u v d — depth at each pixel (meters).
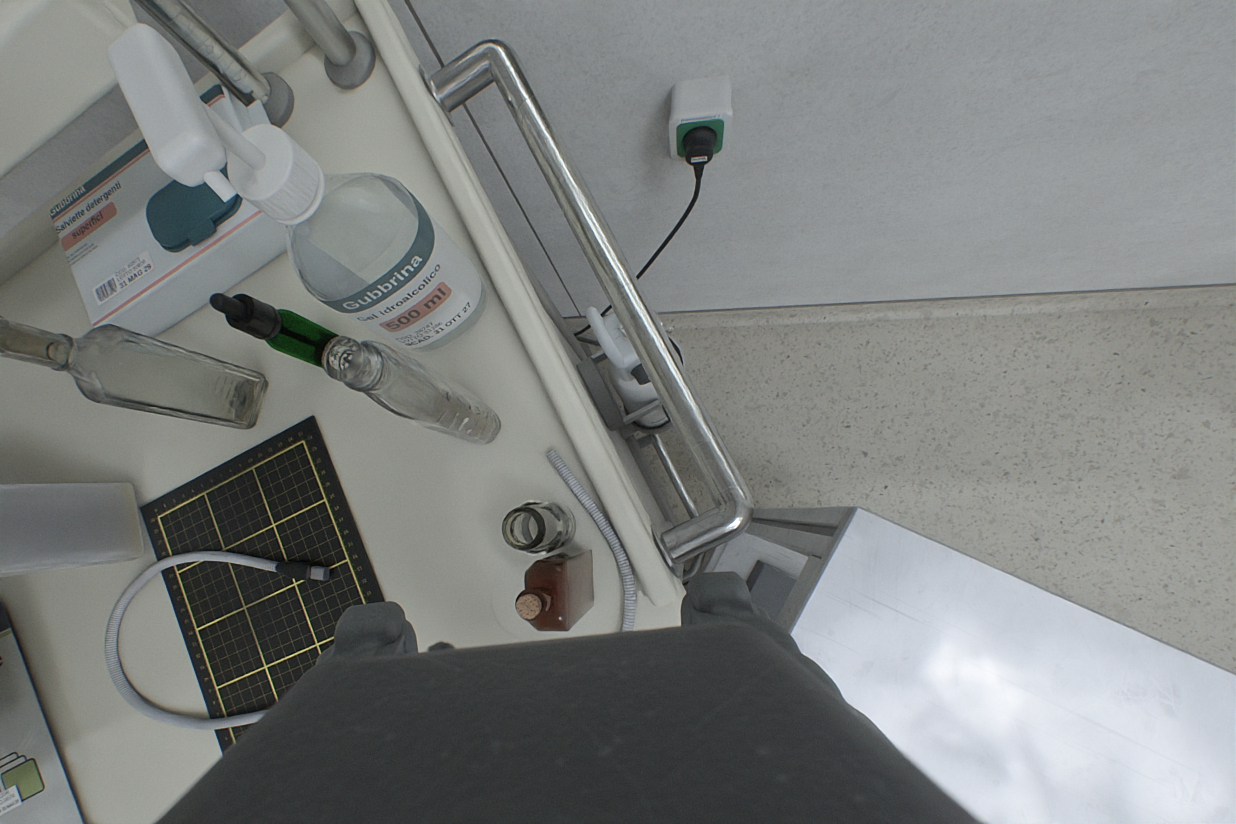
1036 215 0.817
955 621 0.300
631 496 0.330
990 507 1.155
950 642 0.300
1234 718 0.272
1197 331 1.082
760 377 1.263
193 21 0.315
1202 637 1.070
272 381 0.383
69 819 0.406
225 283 0.380
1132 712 0.282
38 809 0.405
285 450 0.376
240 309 0.292
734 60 0.553
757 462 1.260
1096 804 0.284
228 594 0.384
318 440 0.370
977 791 0.296
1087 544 1.115
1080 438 1.122
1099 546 1.111
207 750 0.389
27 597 0.429
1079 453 1.121
